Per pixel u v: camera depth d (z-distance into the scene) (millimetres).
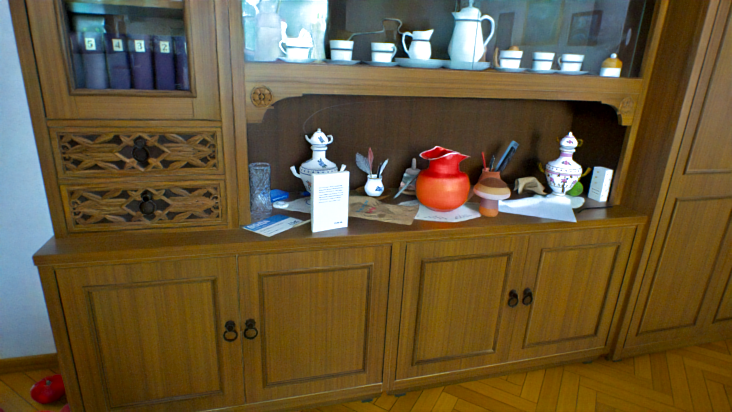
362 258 1242
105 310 1093
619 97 1444
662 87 1408
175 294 1128
